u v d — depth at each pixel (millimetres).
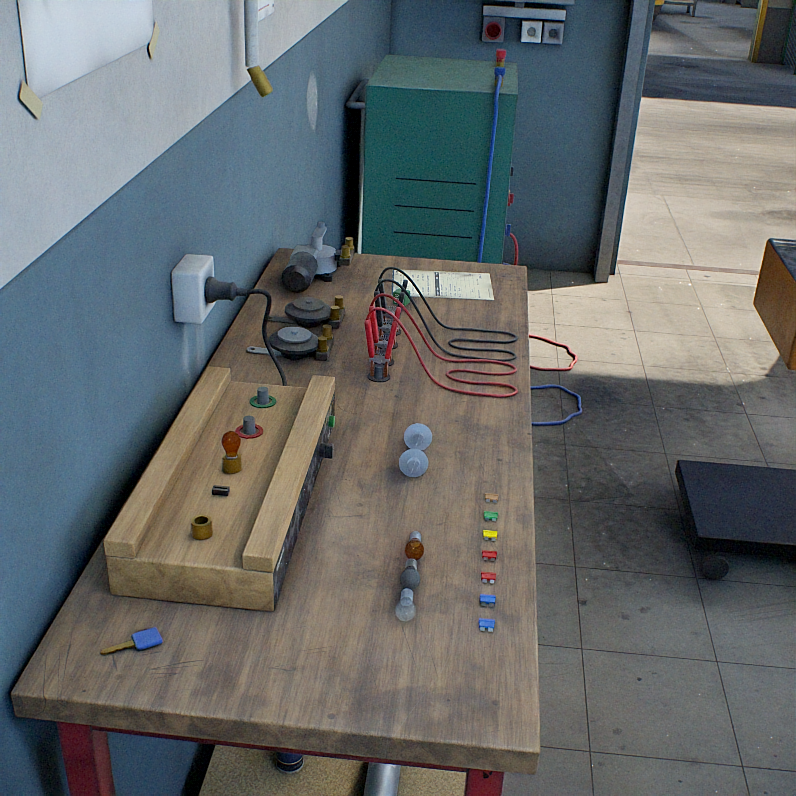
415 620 1190
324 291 2064
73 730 1120
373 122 3095
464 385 1723
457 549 1315
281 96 2218
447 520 1372
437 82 3119
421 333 1763
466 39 4302
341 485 1436
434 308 2010
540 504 3025
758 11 10245
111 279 1286
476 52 4323
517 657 1141
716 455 3320
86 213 1185
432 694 1085
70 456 1201
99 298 1251
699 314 4366
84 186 1172
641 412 3559
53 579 1180
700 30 12299
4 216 980
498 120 3054
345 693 1081
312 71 2566
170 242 1518
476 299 2060
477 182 3152
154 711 1049
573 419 3494
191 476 1331
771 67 10146
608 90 4342
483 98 3028
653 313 4353
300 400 1527
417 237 3257
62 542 1198
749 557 2832
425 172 3153
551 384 3697
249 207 2010
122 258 1319
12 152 985
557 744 2201
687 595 2673
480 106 3040
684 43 11281
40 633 1154
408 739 1031
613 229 4526
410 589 1230
